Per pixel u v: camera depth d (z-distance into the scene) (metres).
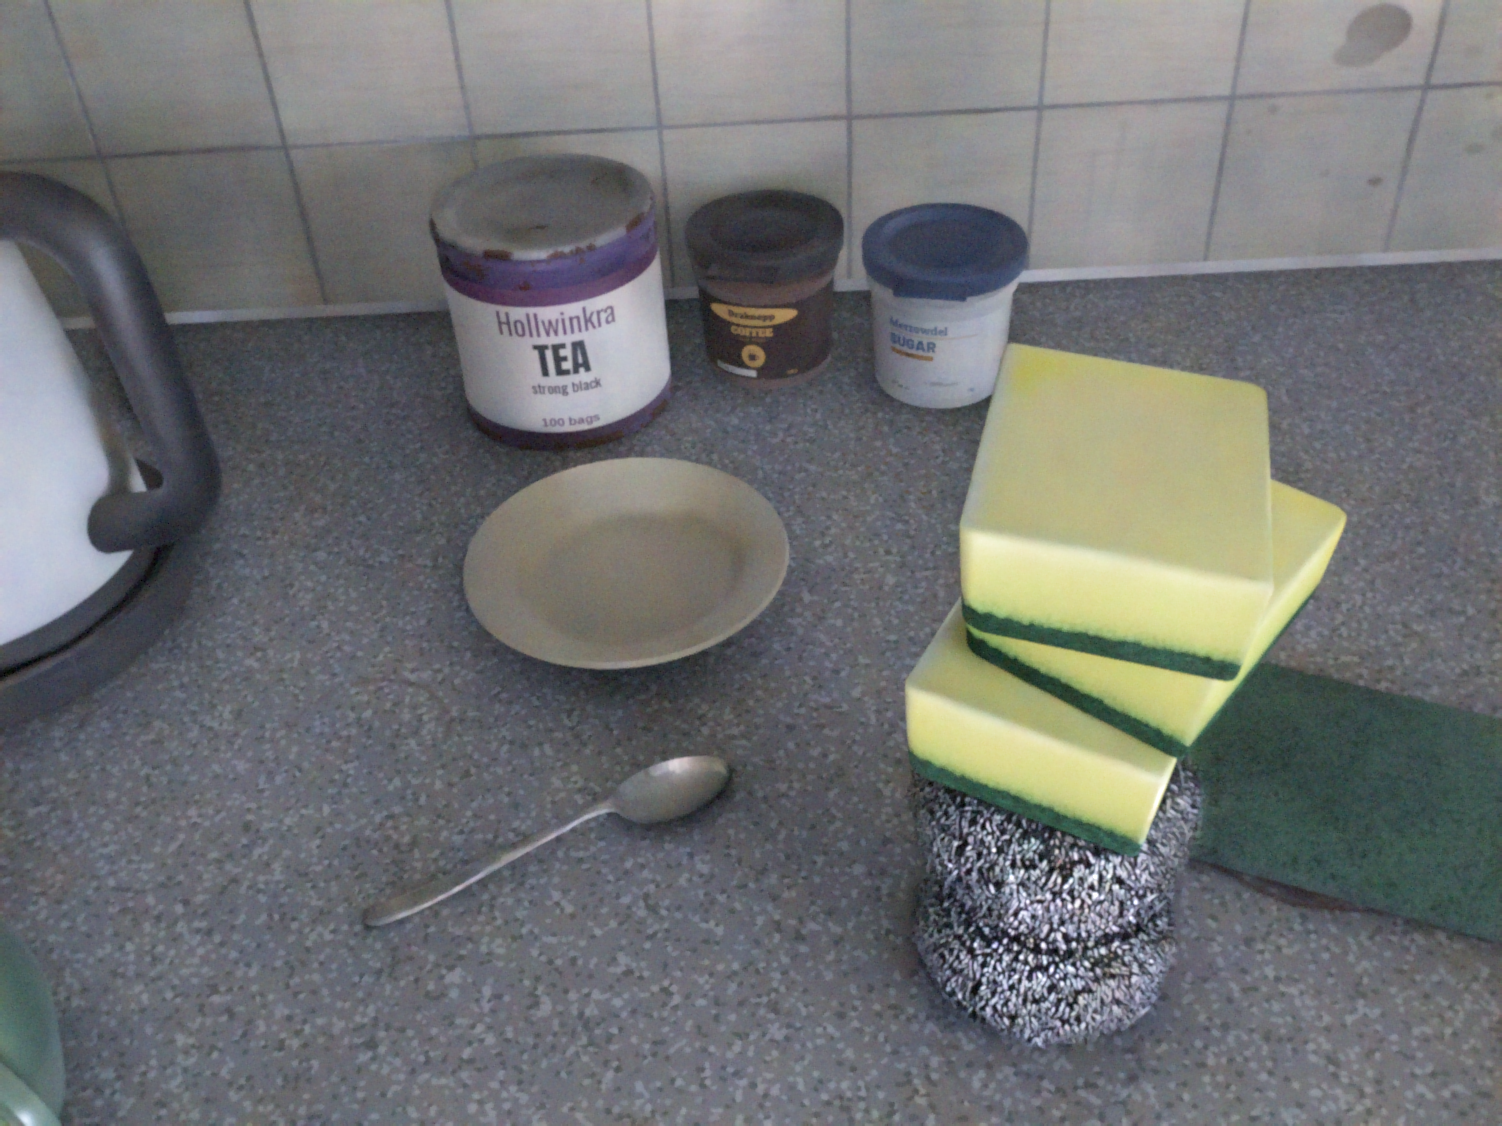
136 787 0.562
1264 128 0.774
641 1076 0.456
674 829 0.532
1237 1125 0.433
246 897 0.518
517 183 0.720
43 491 0.573
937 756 0.389
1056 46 0.745
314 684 0.601
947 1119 0.439
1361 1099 0.437
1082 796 0.372
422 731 0.577
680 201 0.799
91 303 0.517
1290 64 0.752
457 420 0.748
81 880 0.528
